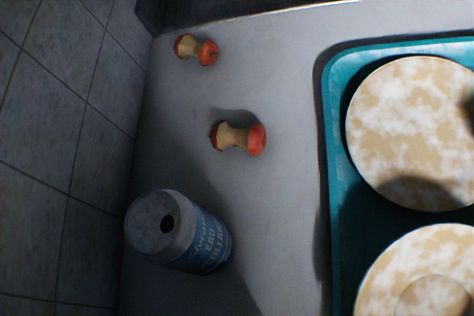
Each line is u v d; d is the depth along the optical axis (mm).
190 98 501
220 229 369
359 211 370
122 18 488
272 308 368
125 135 480
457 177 341
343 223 363
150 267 429
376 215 364
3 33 293
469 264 287
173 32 562
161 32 569
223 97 484
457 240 284
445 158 353
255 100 467
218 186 440
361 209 371
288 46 482
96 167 417
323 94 417
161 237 305
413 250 299
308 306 358
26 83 321
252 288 383
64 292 342
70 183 373
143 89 533
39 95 338
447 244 291
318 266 370
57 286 334
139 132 508
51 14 355
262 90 469
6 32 296
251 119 458
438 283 309
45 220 332
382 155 377
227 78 493
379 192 353
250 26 516
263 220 407
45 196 336
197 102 494
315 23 482
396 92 396
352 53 425
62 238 351
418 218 349
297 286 369
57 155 358
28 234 309
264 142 426
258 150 414
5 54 296
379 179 361
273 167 426
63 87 372
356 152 378
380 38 442
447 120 366
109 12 459
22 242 301
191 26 552
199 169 456
